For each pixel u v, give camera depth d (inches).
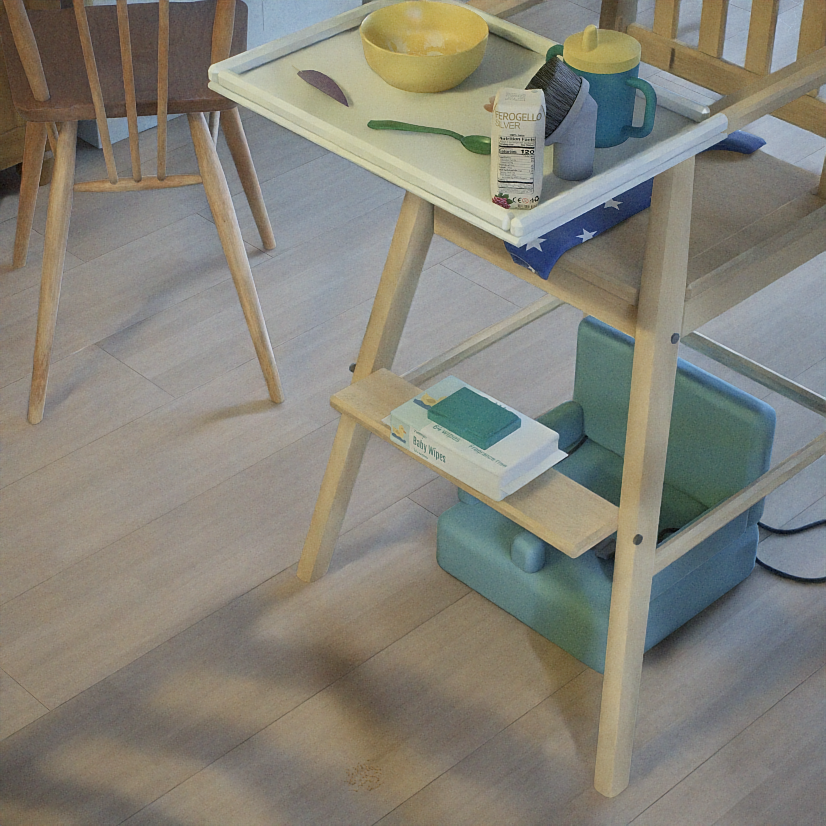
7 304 115.70
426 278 118.36
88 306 115.58
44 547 97.59
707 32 85.08
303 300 116.27
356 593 94.93
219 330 113.59
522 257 78.50
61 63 103.88
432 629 92.87
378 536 98.47
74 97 100.76
